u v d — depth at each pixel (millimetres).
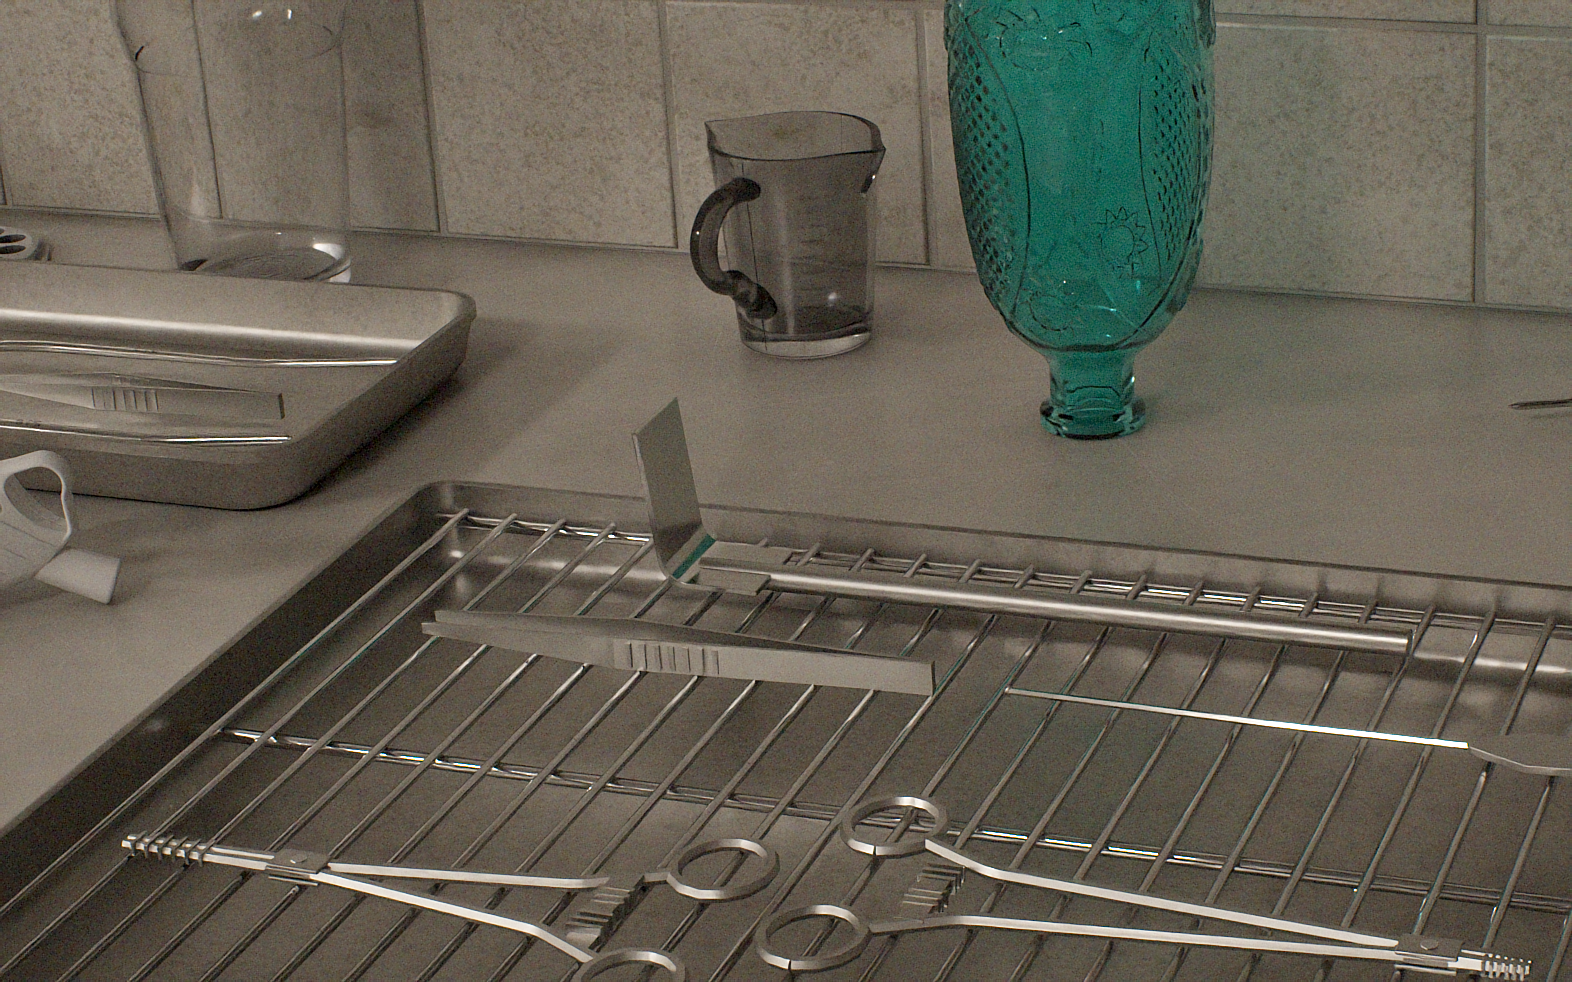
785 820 871
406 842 831
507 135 1303
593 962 764
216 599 1029
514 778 869
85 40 1357
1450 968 741
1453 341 1160
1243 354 1161
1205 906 769
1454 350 1152
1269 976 785
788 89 1251
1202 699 918
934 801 824
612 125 1284
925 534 970
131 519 1091
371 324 1213
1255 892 821
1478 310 1186
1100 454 1088
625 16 1264
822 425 1126
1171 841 806
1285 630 894
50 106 1376
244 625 1010
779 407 1144
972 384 1152
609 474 1099
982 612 926
